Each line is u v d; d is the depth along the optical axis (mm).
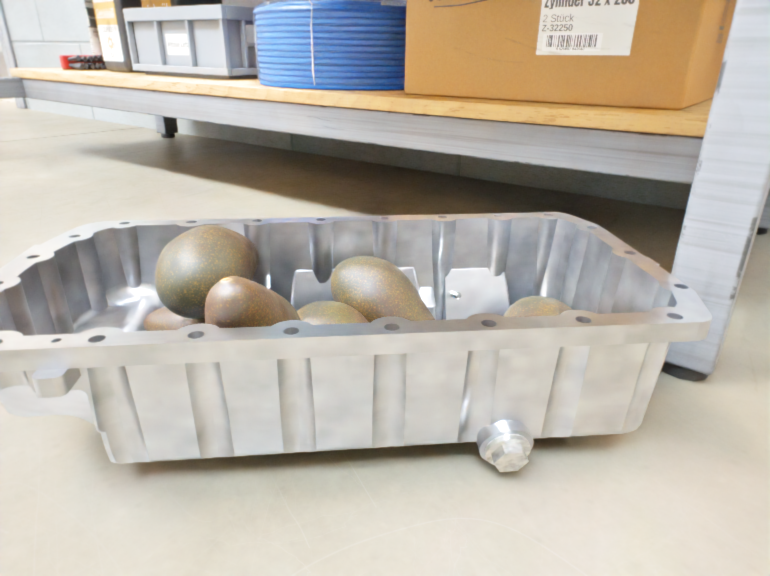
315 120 802
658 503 336
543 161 619
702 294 427
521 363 321
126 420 319
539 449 379
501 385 328
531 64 635
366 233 485
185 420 317
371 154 1312
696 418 413
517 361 320
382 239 483
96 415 306
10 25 2159
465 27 667
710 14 555
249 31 1172
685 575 290
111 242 459
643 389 347
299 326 298
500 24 641
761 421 411
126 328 427
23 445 380
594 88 603
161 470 358
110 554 299
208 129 1644
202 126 1657
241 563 294
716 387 451
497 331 296
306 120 812
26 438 386
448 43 686
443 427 339
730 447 384
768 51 359
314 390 316
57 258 407
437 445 382
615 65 584
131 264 469
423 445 382
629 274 395
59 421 404
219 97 911
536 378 328
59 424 400
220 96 911
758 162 380
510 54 645
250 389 311
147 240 468
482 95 681
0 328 312
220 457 369
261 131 1512
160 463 364
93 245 438
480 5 648
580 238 464
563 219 489
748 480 355
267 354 288
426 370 317
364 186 1093
